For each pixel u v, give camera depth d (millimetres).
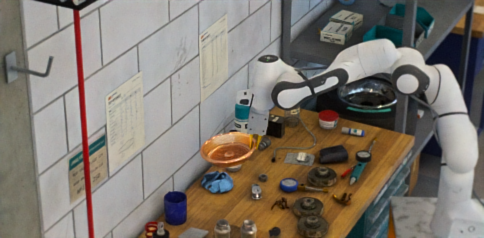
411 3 4014
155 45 3422
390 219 3789
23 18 2755
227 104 4036
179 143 3737
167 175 3708
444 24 4627
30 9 2770
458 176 3465
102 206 3342
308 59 4350
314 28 4583
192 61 3687
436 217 3563
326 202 3767
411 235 3562
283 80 3377
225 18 3848
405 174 4187
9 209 2895
